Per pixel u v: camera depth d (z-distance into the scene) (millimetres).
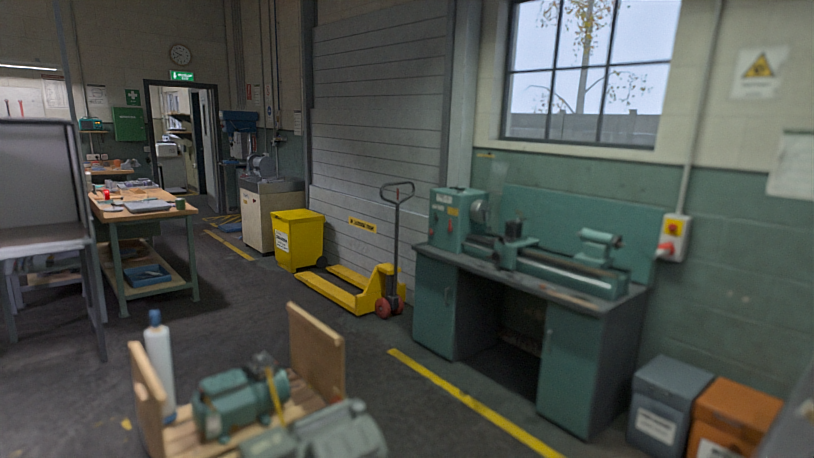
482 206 3059
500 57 3292
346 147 4708
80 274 4115
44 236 2861
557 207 2968
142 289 3816
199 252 5519
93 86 6116
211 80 7056
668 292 2565
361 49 4362
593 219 2789
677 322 2551
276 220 4929
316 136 5151
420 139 3821
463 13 3226
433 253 3080
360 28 4330
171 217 3826
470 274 3109
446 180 3587
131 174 6618
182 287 4006
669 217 2438
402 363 3169
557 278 2611
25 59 5630
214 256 5385
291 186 5429
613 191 2725
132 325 3602
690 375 2368
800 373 2165
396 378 2984
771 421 2021
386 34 4050
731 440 2062
